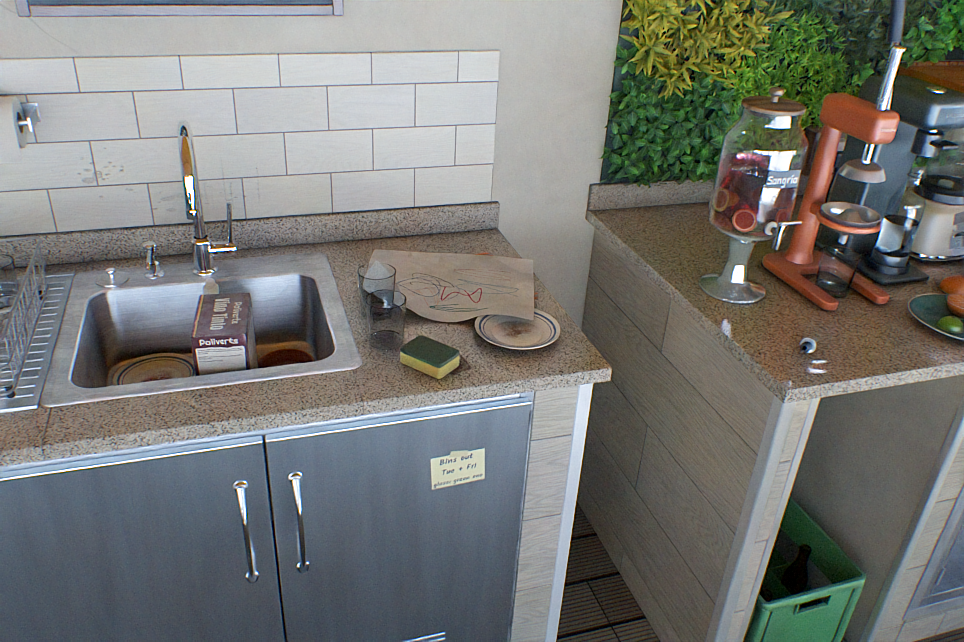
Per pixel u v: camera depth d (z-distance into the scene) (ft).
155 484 4.362
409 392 4.577
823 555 6.684
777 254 6.088
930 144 5.492
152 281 5.591
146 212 5.817
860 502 6.469
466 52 5.947
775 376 4.724
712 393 5.535
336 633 5.365
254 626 5.107
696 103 6.620
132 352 5.695
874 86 5.724
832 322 5.343
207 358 4.670
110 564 4.533
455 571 5.417
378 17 5.667
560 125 6.497
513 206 6.731
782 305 5.525
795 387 4.630
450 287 5.718
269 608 5.069
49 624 4.611
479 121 6.242
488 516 5.253
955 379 5.466
